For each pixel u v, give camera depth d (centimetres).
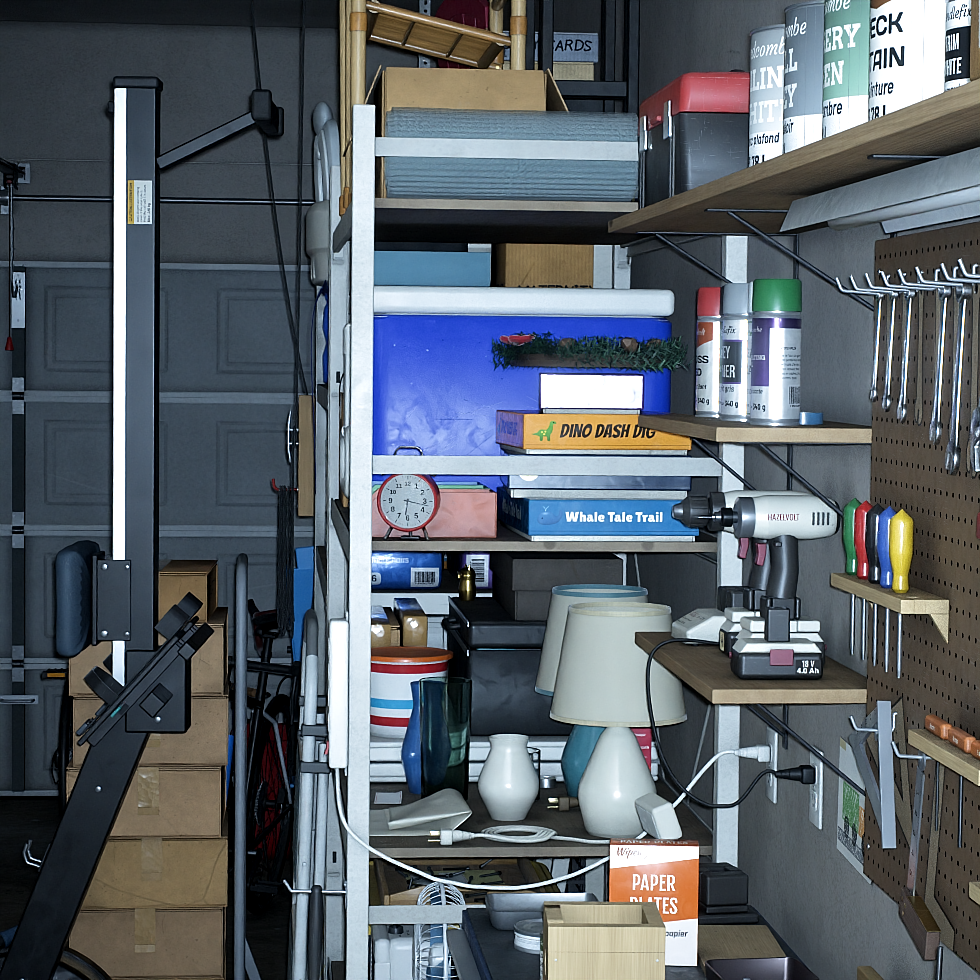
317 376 662.7
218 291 999.3
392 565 538.8
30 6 944.9
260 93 503.4
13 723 996.5
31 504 997.3
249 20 977.8
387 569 538.8
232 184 998.7
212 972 582.1
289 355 1003.4
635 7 470.0
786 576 347.5
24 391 989.8
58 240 993.6
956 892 277.8
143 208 519.6
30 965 527.1
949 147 225.6
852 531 311.1
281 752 785.1
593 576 474.3
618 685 409.2
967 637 274.1
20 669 995.3
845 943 350.1
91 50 990.8
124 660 524.1
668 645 372.9
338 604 523.4
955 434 271.0
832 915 358.2
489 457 396.6
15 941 526.8
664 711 411.3
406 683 468.4
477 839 413.6
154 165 519.3
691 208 321.7
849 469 349.5
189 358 999.9
